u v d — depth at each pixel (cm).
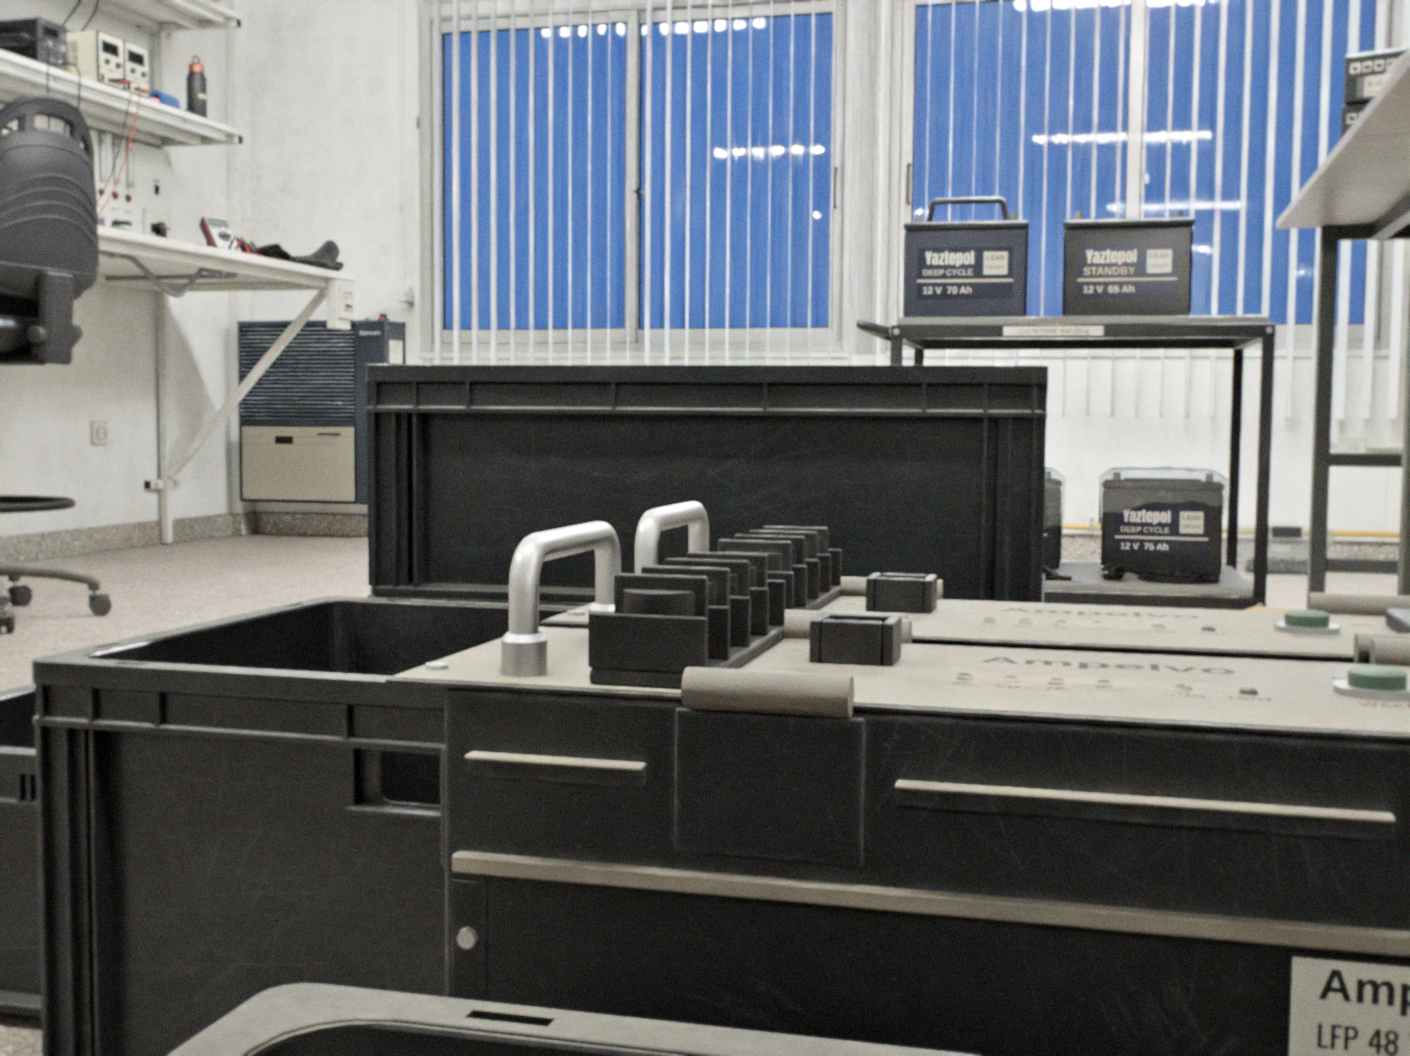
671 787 49.4
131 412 559.6
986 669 54.3
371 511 140.7
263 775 99.9
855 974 48.3
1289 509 531.4
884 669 54.2
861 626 54.8
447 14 600.6
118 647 108.8
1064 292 327.8
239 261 484.4
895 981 48.0
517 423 138.1
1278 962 45.1
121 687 100.3
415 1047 41.6
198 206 596.7
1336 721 45.4
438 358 598.3
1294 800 44.7
